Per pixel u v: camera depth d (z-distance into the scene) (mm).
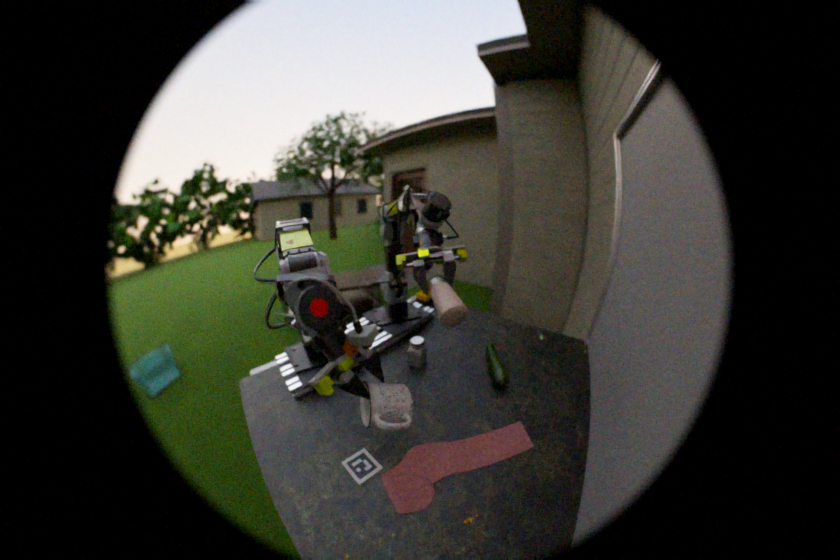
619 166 339
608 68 236
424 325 779
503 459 240
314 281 224
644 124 149
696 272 75
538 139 1130
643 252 238
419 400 427
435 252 442
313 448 251
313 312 208
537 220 1356
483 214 2900
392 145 3487
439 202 405
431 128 2613
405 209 472
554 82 815
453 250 451
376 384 288
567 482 142
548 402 356
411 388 468
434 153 3116
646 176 198
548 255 1362
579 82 636
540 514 105
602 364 336
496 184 2627
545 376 449
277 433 255
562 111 897
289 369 435
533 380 446
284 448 226
